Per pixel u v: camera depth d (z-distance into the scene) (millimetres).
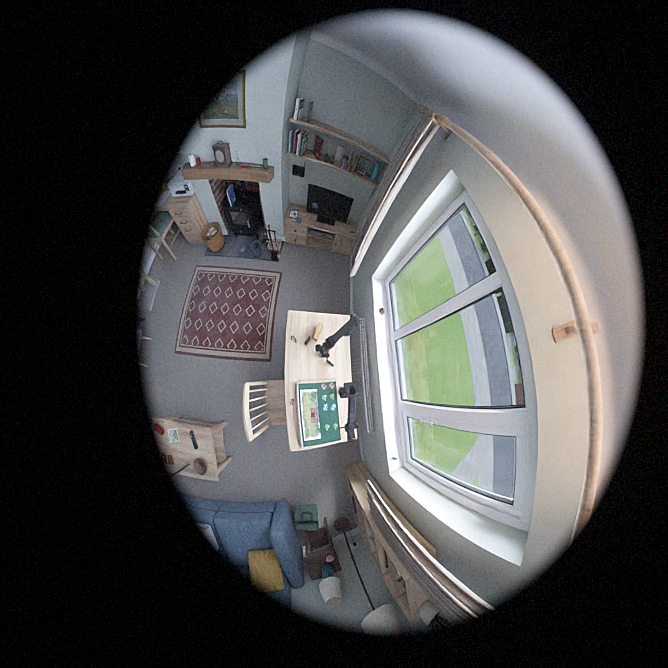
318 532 840
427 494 703
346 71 429
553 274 245
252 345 1250
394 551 424
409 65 273
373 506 734
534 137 133
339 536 999
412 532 574
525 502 253
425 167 762
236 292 1210
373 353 1369
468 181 493
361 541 974
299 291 1810
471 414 627
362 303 1735
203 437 415
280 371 1411
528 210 168
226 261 1142
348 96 652
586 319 90
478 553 230
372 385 1366
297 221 1540
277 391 1037
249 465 807
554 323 247
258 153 642
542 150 138
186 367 566
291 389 934
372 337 1406
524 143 190
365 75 496
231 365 1019
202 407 623
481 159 409
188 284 688
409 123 938
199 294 815
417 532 567
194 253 755
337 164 1222
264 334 1381
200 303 819
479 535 298
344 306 2193
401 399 1239
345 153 1182
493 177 381
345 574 505
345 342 1333
